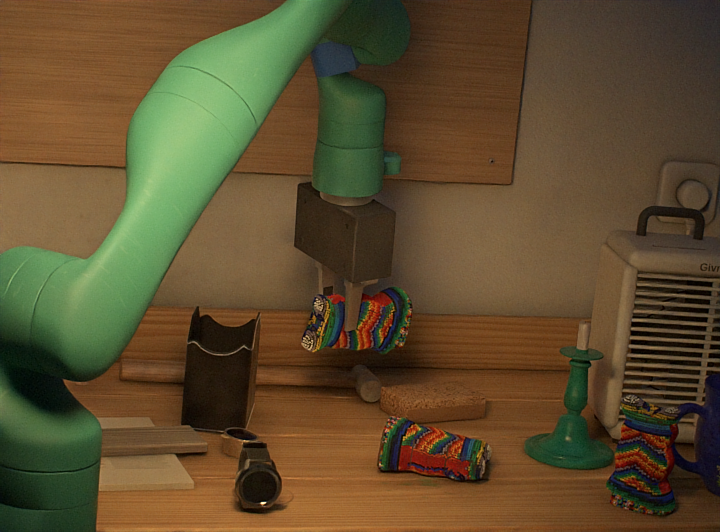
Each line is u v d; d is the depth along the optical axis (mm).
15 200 2304
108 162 2306
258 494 1884
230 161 1542
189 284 2386
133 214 1466
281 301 2422
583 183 2487
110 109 2290
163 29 2282
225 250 2386
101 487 1919
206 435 2121
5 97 2254
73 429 1470
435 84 2386
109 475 1946
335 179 2005
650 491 2002
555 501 2021
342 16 1819
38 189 2307
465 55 2386
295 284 2421
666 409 2002
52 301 1419
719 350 2211
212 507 1906
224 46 1554
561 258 2505
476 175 2430
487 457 2078
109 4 2258
